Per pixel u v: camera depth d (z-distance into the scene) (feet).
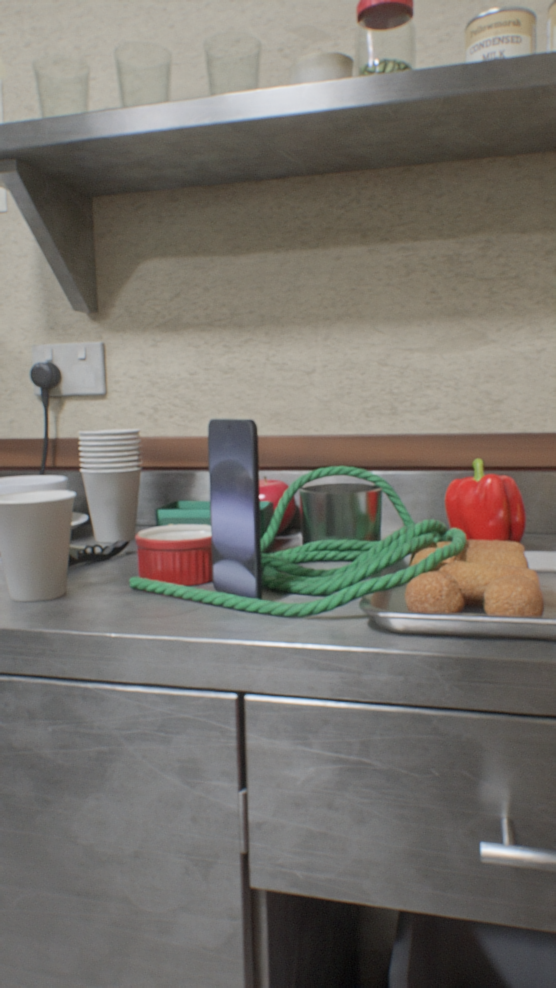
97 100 3.485
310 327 3.367
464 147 2.946
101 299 3.601
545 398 3.156
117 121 2.724
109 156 2.954
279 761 1.878
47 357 3.659
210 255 3.441
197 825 1.958
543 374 3.147
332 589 2.231
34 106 3.566
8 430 3.814
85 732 2.008
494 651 1.745
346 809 1.848
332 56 2.893
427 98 2.456
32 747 2.056
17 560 2.249
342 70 2.923
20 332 3.730
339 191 3.263
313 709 1.838
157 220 3.484
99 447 3.127
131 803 2.000
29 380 3.750
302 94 2.550
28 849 2.101
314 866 1.889
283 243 3.351
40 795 2.069
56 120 2.782
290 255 3.350
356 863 1.859
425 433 3.279
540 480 3.151
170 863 1.992
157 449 3.595
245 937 1.969
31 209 3.092
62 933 2.107
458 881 1.799
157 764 1.965
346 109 2.529
